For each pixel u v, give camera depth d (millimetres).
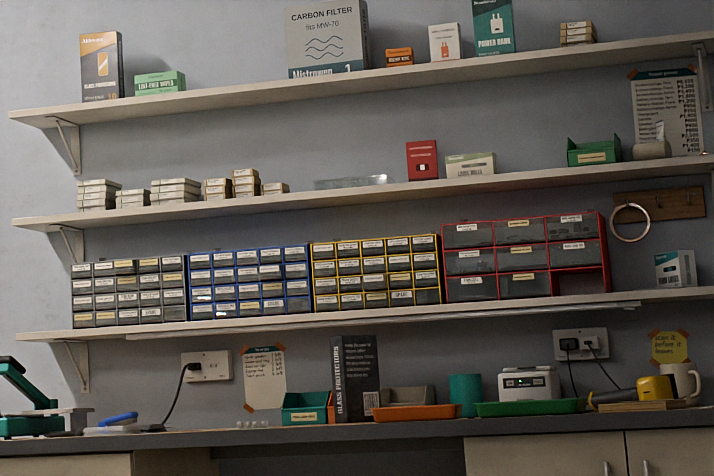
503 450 3380
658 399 3522
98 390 4350
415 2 4241
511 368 3832
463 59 3972
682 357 3879
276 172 4288
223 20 4409
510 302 3838
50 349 4415
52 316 4429
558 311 3827
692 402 3731
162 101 4222
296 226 4246
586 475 3318
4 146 4562
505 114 4116
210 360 4225
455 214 4115
